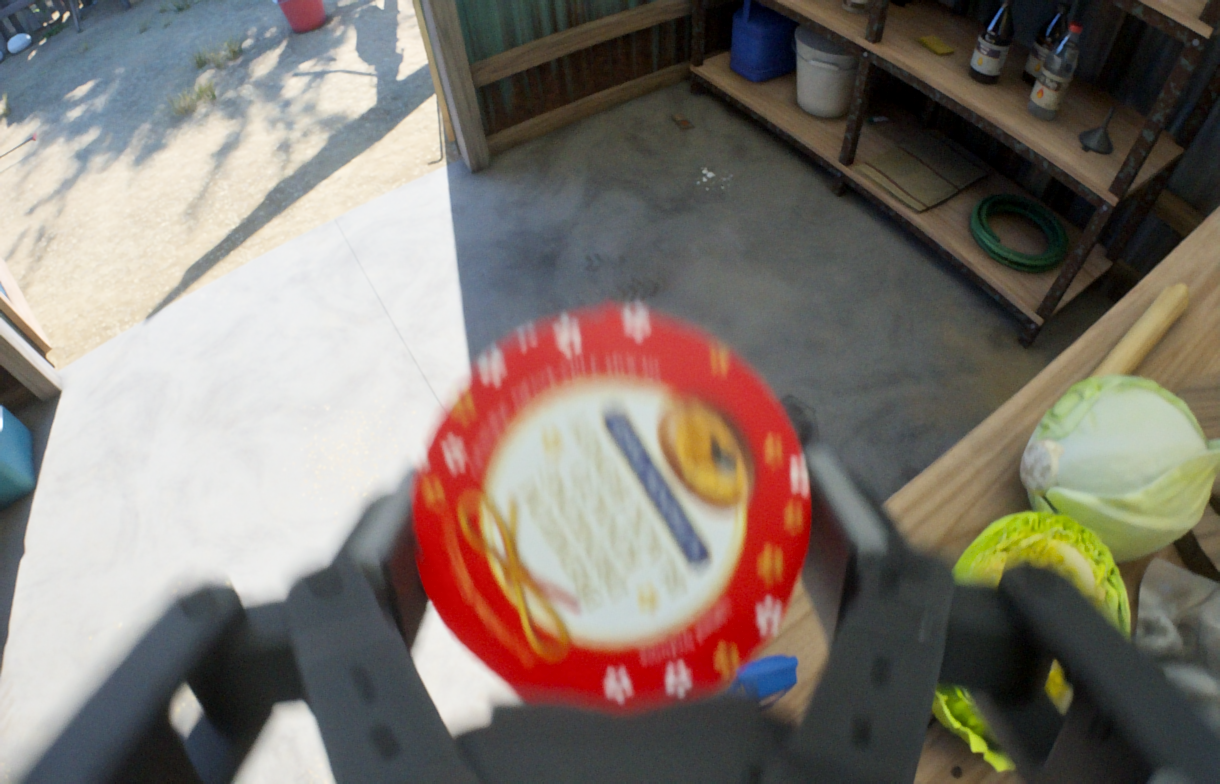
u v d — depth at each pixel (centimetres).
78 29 375.4
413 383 176.2
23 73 351.7
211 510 157.2
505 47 206.2
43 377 175.4
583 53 225.1
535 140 235.5
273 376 180.6
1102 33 144.9
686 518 11.4
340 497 158.0
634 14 217.0
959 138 215.8
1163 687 6.3
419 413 170.7
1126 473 42.5
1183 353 63.7
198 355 187.2
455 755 5.6
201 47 298.9
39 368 173.6
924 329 177.9
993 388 165.9
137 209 235.5
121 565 149.0
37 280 217.3
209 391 179.0
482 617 11.1
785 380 170.6
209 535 153.3
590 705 7.1
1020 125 141.6
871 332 178.1
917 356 172.9
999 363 170.3
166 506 158.3
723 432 11.6
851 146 193.2
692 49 232.9
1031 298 166.6
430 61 203.4
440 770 5.5
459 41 186.8
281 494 159.1
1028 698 8.7
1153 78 145.0
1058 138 138.7
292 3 297.2
